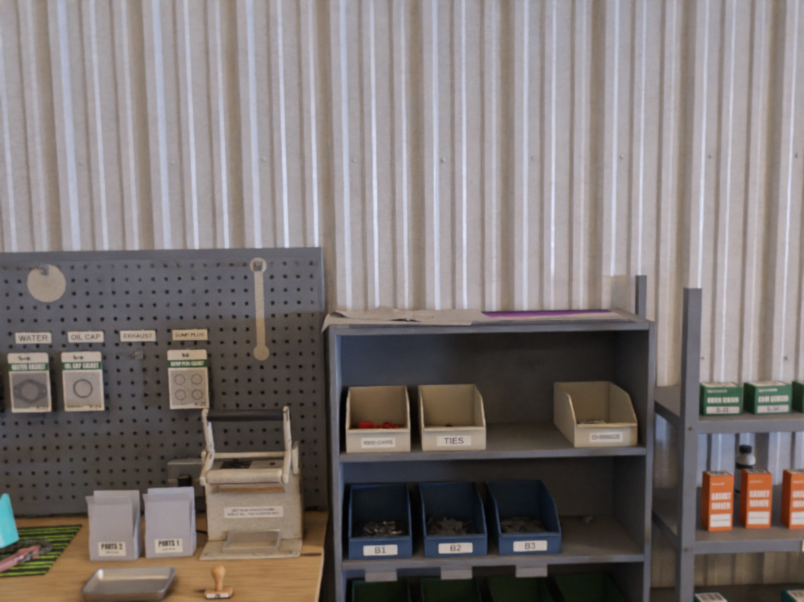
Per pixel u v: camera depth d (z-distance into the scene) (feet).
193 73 7.353
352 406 7.574
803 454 7.984
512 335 7.636
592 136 7.548
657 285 7.725
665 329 7.767
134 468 7.584
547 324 6.695
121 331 7.418
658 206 7.640
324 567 7.934
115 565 6.606
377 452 6.824
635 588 7.213
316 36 7.352
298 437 7.605
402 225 7.560
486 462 7.773
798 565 8.121
